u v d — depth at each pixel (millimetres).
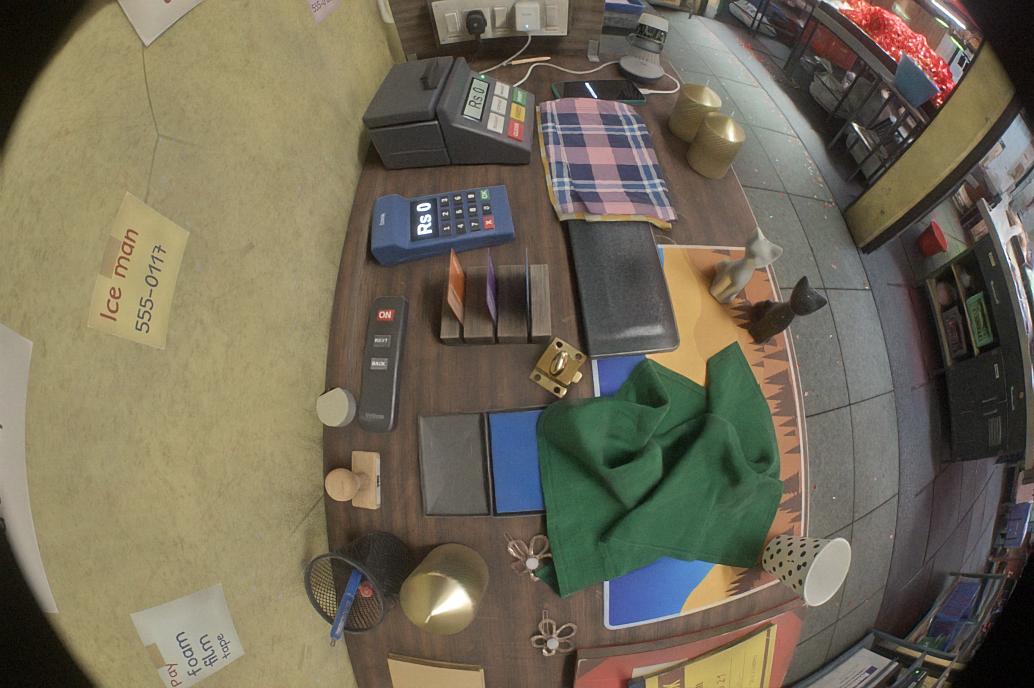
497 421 331
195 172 159
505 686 251
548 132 450
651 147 435
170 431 143
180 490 139
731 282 336
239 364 228
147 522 99
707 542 291
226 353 213
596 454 273
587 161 428
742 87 1627
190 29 89
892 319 1112
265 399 259
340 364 368
